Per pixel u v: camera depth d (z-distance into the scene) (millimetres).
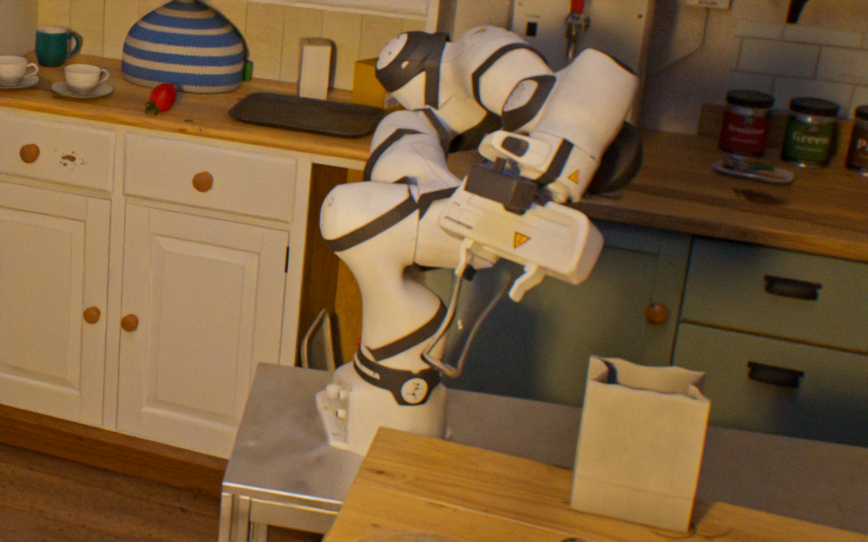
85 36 3701
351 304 3602
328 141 3055
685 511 1650
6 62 3440
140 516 3305
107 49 3685
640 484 1658
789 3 2994
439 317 1982
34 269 3449
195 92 3387
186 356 3338
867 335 2604
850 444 2668
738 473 2018
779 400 2700
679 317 2755
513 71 1995
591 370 1721
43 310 3471
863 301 2591
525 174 1727
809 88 3035
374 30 3378
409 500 1713
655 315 2720
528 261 1691
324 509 1936
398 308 1969
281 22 3469
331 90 3441
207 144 3164
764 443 2100
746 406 2728
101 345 3426
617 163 1794
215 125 3150
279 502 1956
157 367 3383
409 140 2096
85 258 3380
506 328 2893
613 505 1678
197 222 3228
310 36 3448
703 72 3118
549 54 2899
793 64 3036
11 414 3581
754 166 2897
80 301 3430
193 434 3385
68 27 3715
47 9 3726
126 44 3455
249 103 3286
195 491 3410
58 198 3365
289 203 3107
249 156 3116
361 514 1682
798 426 2698
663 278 2728
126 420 3454
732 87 3098
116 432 3474
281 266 3171
